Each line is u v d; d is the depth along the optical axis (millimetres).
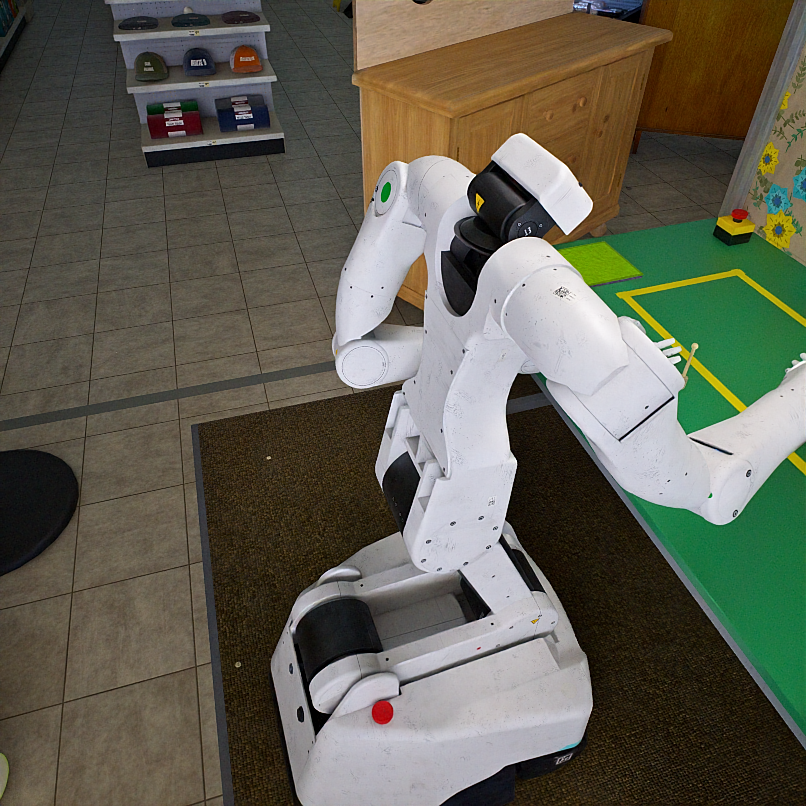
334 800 1286
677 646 1706
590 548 1932
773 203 1743
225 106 4079
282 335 2716
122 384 2478
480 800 1331
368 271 968
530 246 703
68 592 1820
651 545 1941
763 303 1559
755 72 3707
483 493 944
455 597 1429
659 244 1769
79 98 4911
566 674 1263
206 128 4084
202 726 1557
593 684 1631
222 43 3984
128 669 1658
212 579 1845
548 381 661
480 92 2111
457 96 2079
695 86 3827
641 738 1536
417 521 963
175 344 2665
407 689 1240
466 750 1210
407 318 2813
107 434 2280
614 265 1677
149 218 3482
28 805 1431
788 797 1446
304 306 2875
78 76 5312
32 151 4149
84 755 1507
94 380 2494
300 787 1319
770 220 1763
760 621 945
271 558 1898
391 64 2336
